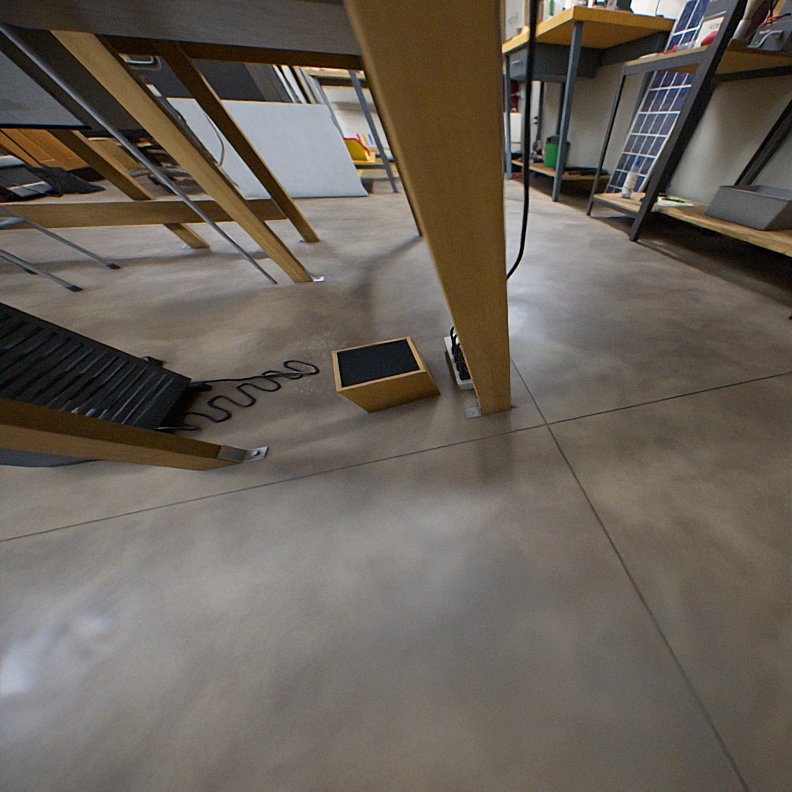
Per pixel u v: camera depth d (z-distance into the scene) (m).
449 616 0.323
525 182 0.251
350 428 0.513
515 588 0.344
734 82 1.225
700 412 0.566
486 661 0.297
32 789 0.234
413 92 0.123
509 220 1.625
